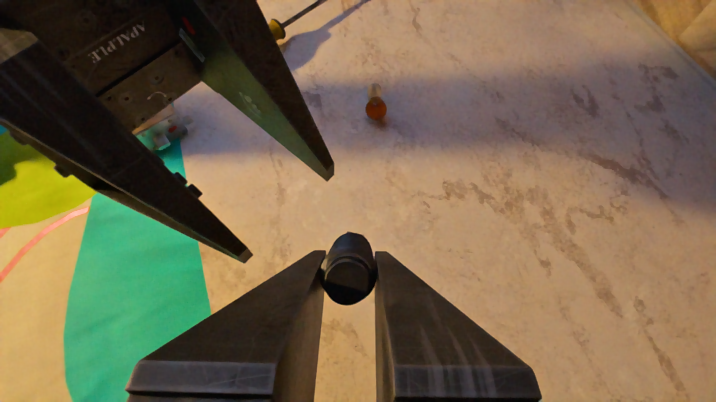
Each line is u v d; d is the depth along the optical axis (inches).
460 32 17.72
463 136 15.07
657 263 12.65
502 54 17.05
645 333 11.66
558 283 12.41
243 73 5.51
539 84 16.24
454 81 16.37
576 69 16.60
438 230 13.30
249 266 12.81
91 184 5.92
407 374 2.49
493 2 18.65
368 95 15.43
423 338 2.95
